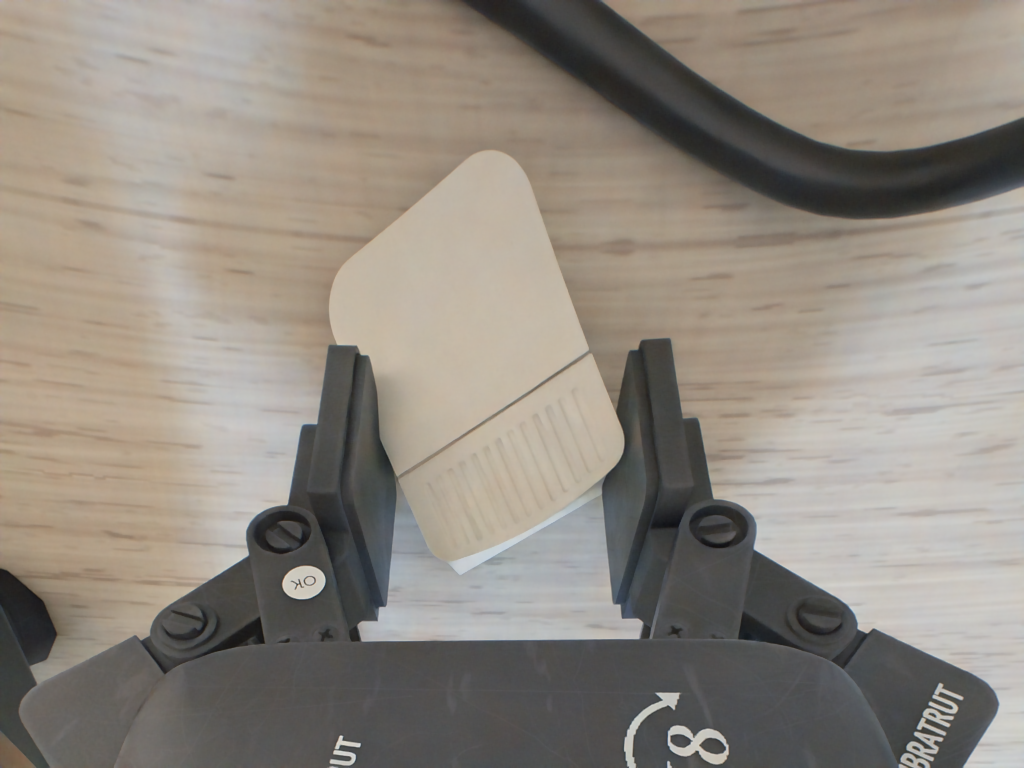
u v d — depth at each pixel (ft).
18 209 0.390
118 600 0.497
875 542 0.482
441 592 0.494
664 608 0.277
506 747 0.212
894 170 0.337
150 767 0.218
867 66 0.367
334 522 0.320
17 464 0.451
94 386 0.427
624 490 0.362
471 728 0.217
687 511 0.303
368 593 0.370
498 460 0.369
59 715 0.285
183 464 0.448
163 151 0.376
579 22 0.340
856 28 0.362
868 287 0.408
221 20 0.356
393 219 0.386
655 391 0.331
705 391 0.429
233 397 0.428
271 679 0.235
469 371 0.369
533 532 0.469
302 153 0.374
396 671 0.235
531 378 0.363
